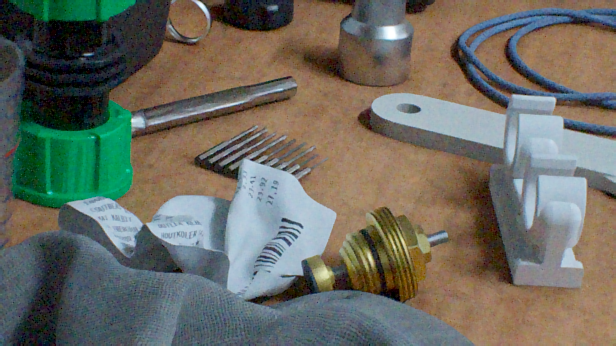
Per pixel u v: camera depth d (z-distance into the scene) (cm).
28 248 46.8
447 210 57.6
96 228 51.7
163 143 60.8
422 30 73.3
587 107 66.8
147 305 42.4
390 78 67.1
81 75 54.0
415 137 62.2
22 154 55.7
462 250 55.0
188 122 62.3
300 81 67.1
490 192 59.0
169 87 65.5
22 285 46.7
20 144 55.6
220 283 49.6
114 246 51.6
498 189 58.4
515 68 70.1
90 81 54.2
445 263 54.1
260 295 49.5
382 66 66.7
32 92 55.5
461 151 61.7
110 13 53.5
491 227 56.7
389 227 50.0
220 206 53.9
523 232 53.7
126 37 62.9
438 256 54.5
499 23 74.4
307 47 70.5
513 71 69.7
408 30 67.0
